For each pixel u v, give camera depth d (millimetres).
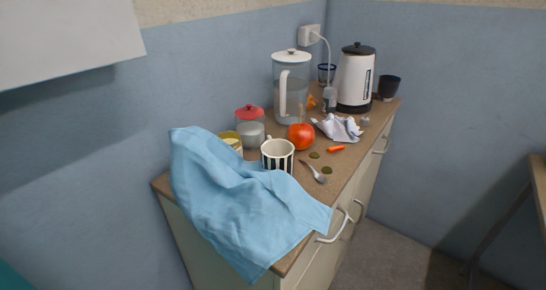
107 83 497
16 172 426
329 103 896
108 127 525
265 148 649
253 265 490
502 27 839
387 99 1028
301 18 993
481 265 1297
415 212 1373
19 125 410
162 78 590
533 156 915
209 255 670
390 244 1446
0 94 381
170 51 584
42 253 499
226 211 546
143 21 515
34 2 289
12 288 364
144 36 526
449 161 1142
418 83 1064
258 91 915
